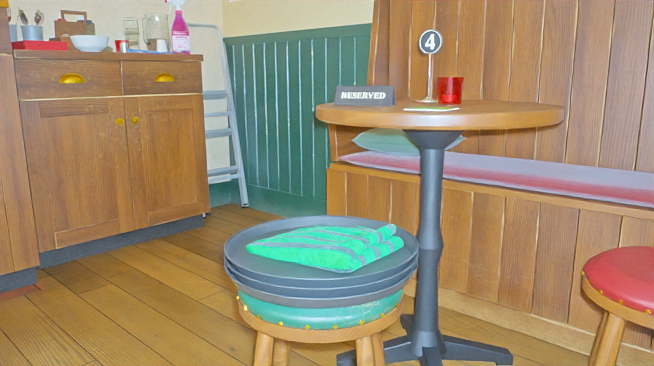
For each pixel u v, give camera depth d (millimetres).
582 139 1691
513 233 1525
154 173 2394
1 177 1769
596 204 1331
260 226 1020
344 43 2387
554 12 1686
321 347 1485
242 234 973
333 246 811
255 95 2903
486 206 1572
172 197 2486
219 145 3103
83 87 2087
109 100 2176
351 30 2337
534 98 1779
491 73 1872
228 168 2960
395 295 849
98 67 2121
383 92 1206
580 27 1639
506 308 1571
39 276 2034
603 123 1639
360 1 2284
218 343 1512
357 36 2328
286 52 2667
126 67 2213
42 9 2263
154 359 1426
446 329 1584
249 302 834
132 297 1835
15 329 1599
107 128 2195
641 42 1528
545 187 1429
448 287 1717
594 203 1334
